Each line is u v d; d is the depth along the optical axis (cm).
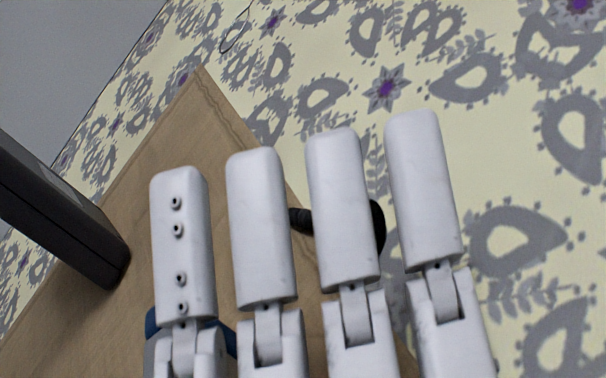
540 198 14.4
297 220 19.0
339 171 11.3
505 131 16.2
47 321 28.8
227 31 32.3
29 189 21.6
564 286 12.8
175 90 33.1
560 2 17.4
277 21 29.1
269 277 10.8
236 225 11.1
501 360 12.9
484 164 16.1
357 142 11.6
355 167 11.3
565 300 12.6
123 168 32.1
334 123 21.5
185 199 11.3
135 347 22.2
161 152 29.8
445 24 20.4
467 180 16.2
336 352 10.1
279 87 25.5
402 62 20.8
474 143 16.7
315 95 23.3
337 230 10.9
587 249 12.8
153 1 43.1
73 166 38.7
